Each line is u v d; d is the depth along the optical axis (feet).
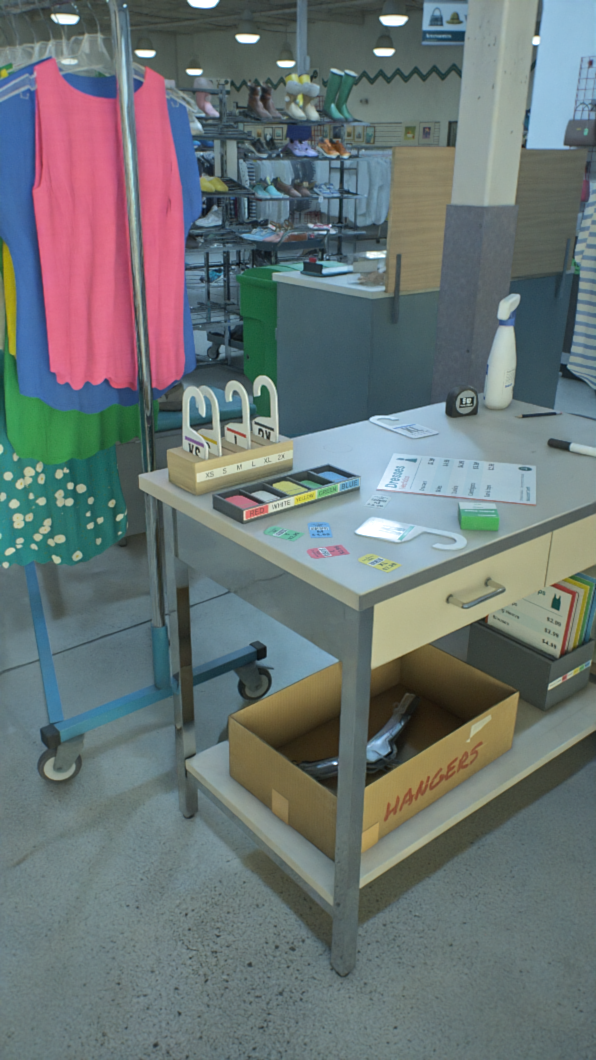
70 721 6.443
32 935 5.346
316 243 17.762
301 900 5.610
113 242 5.652
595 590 6.612
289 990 5.021
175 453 5.012
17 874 5.783
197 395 4.869
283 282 12.182
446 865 5.903
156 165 5.698
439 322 8.185
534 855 6.003
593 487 5.160
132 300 5.640
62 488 7.516
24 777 6.658
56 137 5.213
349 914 4.886
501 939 5.366
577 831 6.222
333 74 24.015
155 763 6.823
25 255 5.477
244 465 5.095
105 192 5.520
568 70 23.812
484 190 7.465
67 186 5.327
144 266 5.585
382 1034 4.787
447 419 6.427
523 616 6.712
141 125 5.554
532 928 5.446
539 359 13.649
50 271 5.439
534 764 6.037
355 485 5.030
